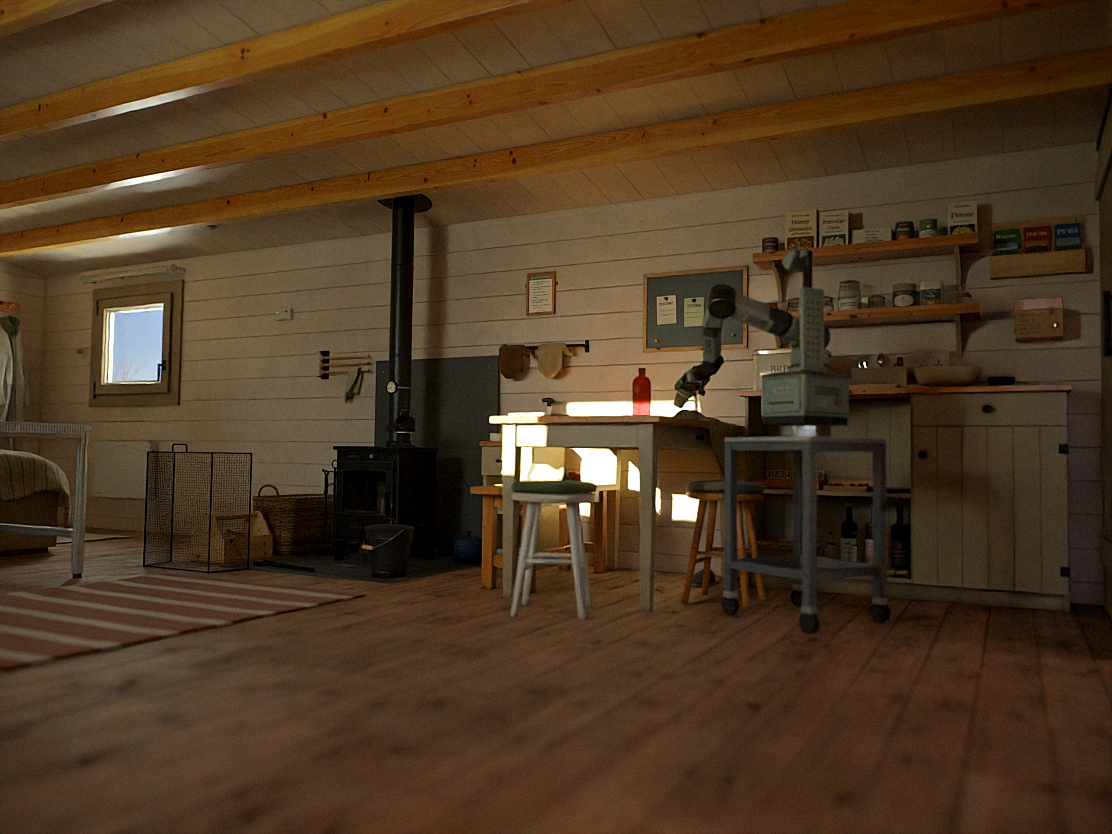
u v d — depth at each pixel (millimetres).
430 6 3175
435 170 4486
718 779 1623
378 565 4128
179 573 4243
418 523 4750
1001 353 3901
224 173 4870
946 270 4021
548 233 4977
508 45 3478
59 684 2214
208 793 1522
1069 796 1565
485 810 1466
